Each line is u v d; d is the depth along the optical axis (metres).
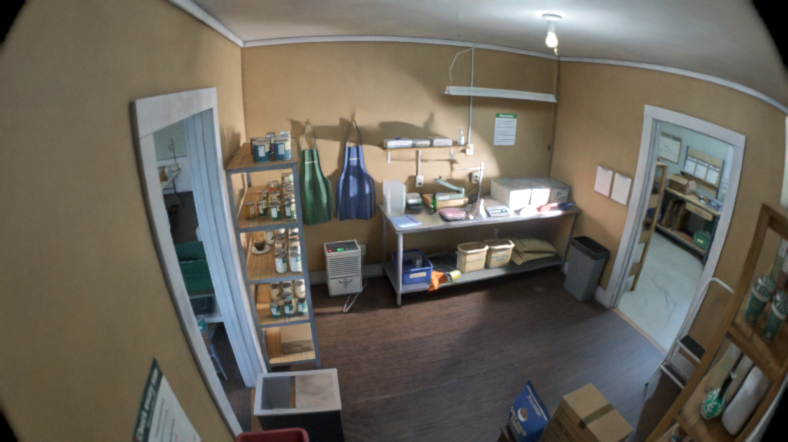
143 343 0.710
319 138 3.292
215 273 2.044
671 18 0.900
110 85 0.601
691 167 4.560
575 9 1.277
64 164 0.438
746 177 1.604
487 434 2.109
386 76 3.217
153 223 0.866
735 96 1.543
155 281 0.861
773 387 0.354
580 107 3.431
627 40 1.674
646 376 2.360
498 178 3.986
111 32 0.553
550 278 3.944
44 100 0.344
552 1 1.229
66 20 0.343
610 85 2.931
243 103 2.963
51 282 0.379
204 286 2.773
